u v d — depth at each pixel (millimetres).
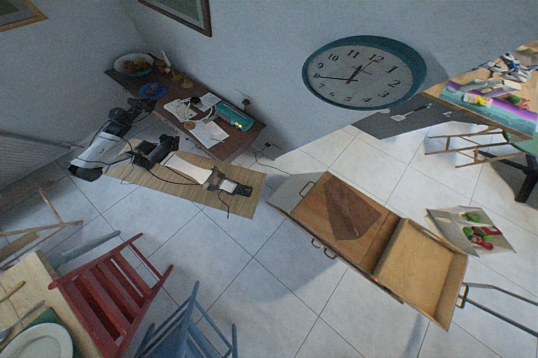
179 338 835
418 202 1690
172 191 998
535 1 253
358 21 406
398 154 1954
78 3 1009
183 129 1151
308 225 930
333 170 1830
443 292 798
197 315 1233
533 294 1358
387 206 1661
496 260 1466
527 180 1774
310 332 1209
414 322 1253
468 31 314
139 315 832
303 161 1870
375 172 1834
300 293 1314
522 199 1695
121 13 1194
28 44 1000
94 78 1420
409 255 872
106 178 1705
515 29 282
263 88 885
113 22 1203
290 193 1257
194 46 986
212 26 749
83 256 1384
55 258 922
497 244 1457
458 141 2072
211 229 1511
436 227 1581
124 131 775
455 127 2179
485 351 1191
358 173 1822
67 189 1640
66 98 1392
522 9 264
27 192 1614
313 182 1058
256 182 1042
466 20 306
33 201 1577
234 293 1301
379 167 1865
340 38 461
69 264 1355
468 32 315
